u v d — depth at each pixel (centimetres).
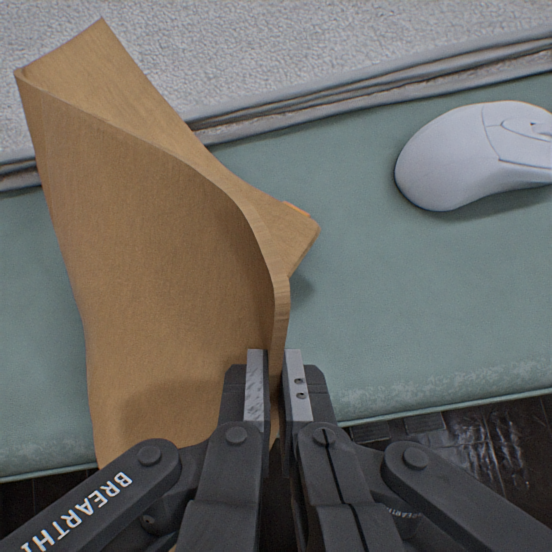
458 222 23.4
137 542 7.8
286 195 24.5
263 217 21.5
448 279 22.8
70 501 6.5
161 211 13.1
